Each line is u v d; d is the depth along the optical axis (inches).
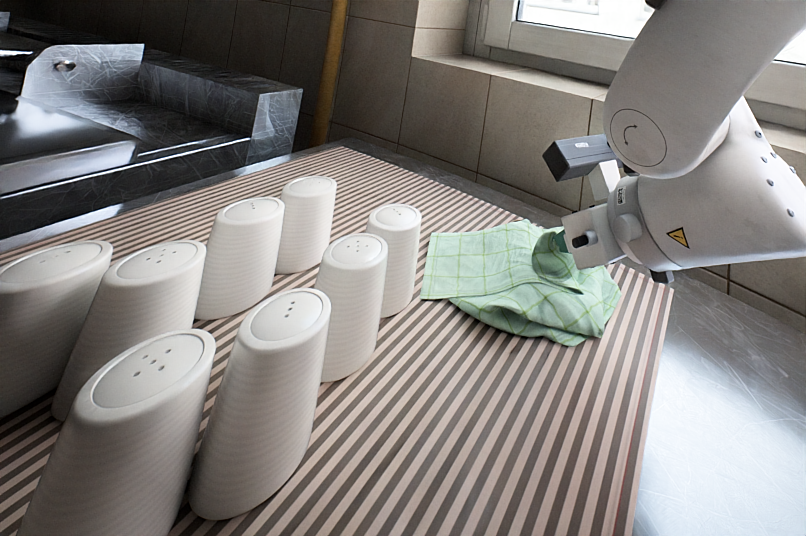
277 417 11.79
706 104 11.22
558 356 16.44
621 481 13.22
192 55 52.94
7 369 13.67
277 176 27.04
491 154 33.34
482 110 33.96
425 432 13.42
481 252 20.76
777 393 17.37
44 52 33.40
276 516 11.62
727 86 10.99
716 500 13.50
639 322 18.90
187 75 34.66
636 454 13.95
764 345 19.53
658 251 14.73
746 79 10.93
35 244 20.40
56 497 10.18
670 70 11.56
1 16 46.62
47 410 13.87
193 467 12.15
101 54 35.57
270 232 17.24
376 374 14.84
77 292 14.30
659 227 14.50
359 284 14.68
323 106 39.16
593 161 17.17
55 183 23.68
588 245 15.46
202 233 21.18
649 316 19.37
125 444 10.31
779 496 14.09
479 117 34.06
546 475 12.95
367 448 12.93
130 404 10.51
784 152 24.75
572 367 16.13
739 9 11.08
